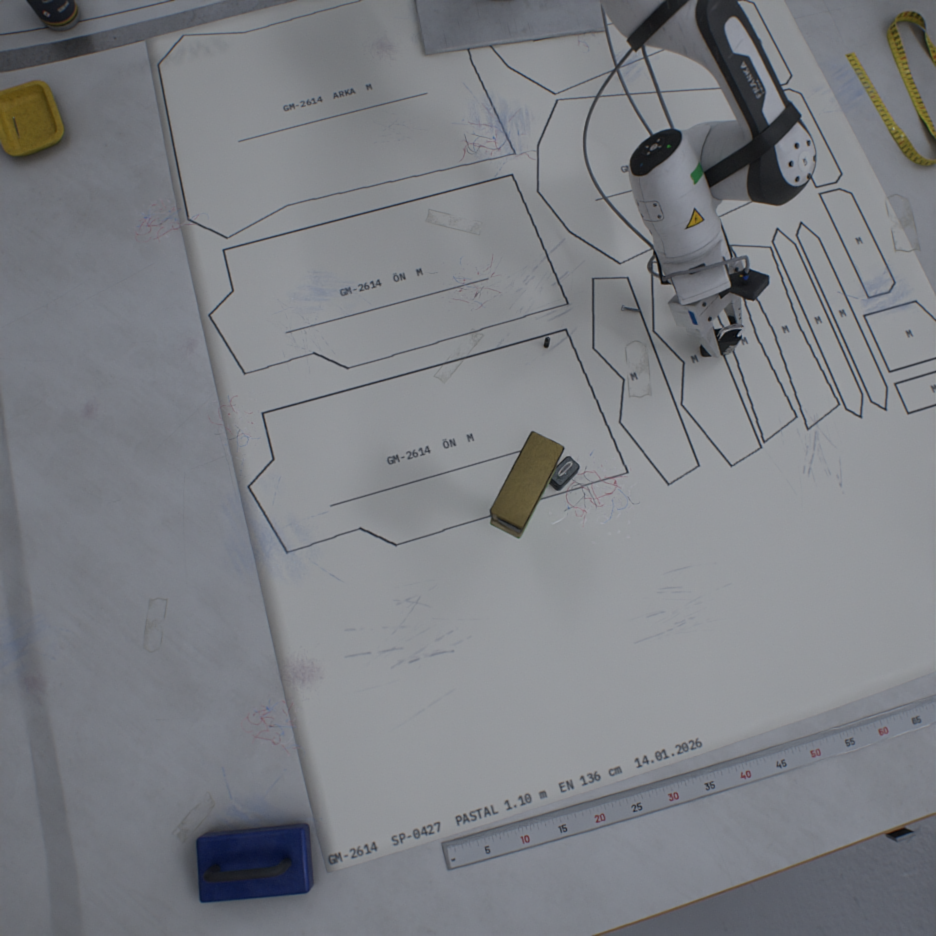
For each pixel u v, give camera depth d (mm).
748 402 1084
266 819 944
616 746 967
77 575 1019
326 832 940
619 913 918
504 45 1237
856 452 1066
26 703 976
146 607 1009
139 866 928
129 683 984
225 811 946
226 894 889
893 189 1174
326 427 1072
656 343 1106
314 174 1174
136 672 988
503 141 1190
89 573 1019
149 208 1159
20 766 956
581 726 973
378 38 1240
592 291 1126
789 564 1026
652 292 1126
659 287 1128
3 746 962
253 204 1160
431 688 984
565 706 979
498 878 928
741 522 1040
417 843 938
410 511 1042
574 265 1137
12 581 1016
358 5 1258
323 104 1206
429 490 1050
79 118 1202
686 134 878
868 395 1087
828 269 1137
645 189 882
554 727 973
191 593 1014
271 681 986
